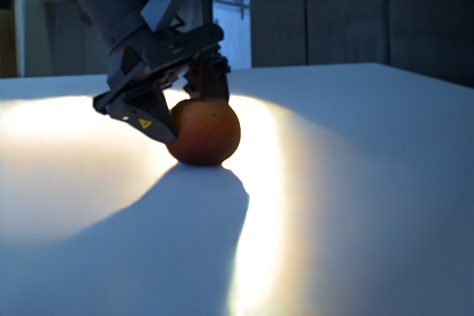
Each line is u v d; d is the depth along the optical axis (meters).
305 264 0.798
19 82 2.027
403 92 1.721
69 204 1.018
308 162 1.183
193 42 1.186
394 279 0.751
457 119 1.435
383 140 1.300
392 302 0.702
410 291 0.723
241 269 0.791
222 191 1.054
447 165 1.137
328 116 1.502
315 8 3.041
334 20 2.865
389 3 2.440
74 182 1.117
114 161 1.225
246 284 0.755
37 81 2.035
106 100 1.180
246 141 1.327
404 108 1.551
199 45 1.189
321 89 1.792
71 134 1.419
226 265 0.803
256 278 0.768
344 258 0.809
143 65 1.141
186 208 0.988
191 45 1.182
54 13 7.808
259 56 3.753
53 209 1.000
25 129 1.471
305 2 3.154
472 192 1.007
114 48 1.198
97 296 0.738
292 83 1.885
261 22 3.703
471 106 1.546
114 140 1.364
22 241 0.889
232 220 0.938
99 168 1.187
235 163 1.191
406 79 1.888
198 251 0.844
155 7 1.175
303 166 1.162
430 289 0.725
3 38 7.406
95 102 1.198
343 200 0.997
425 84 1.811
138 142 1.344
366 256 0.812
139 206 1.002
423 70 2.250
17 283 0.773
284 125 1.438
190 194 1.046
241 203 1.001
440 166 1.133
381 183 1.063
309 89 1.797
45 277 0.786
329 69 2.084
